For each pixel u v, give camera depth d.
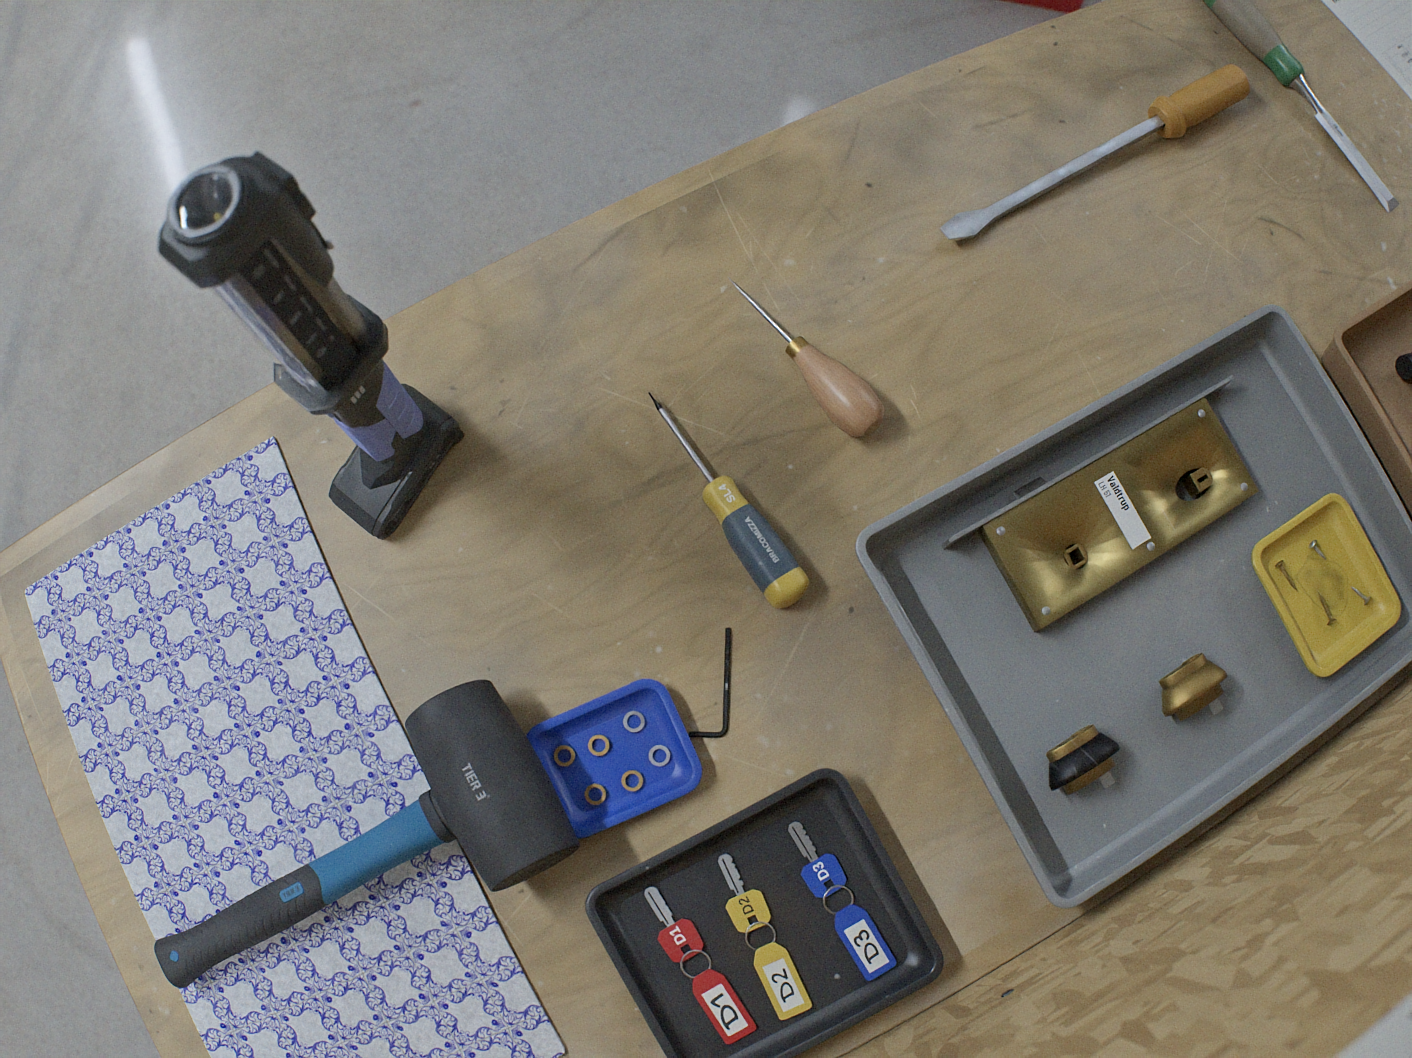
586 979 0.680
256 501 0.756
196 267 0.429
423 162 1.816
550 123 1.824
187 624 0.737
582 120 1.823
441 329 0.785
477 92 1.846
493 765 0.649
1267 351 0.759
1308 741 0.658
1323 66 0.827
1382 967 0.326
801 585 0.710
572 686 0.724
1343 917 0.396
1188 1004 0.420
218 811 0.707
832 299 0.781
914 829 0.696
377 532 0.733
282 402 0.777
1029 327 0.772
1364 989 0.320
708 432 0.761
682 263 0.791
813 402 0.763
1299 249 0.783
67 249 1.814
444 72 1.860
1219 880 0.566
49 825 1.573
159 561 0.749
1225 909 0.512
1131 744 0.700
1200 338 0.767
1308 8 0.843
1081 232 0.789
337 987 0.678
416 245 1.778
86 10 1.961
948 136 0.810
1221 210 0.792
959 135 0.810
